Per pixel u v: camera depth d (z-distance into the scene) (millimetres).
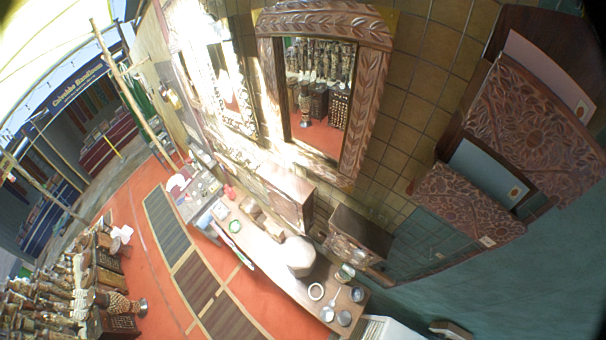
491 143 101
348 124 265
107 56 601
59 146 1767
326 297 882
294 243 809
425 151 242
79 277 906
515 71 50
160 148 1412
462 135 155
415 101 206
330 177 394
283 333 1366
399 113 221
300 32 200
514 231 110
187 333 1293
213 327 1370
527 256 136
